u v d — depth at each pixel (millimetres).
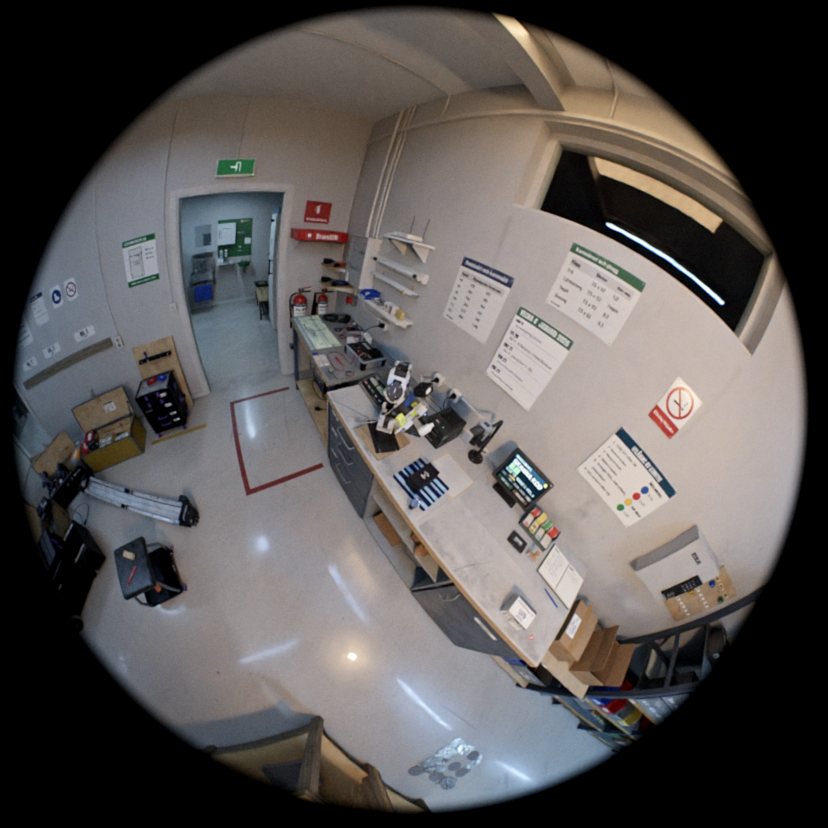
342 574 1305
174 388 1393
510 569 802
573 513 900
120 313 804
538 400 963
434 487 1039
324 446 2057
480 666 931
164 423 1380
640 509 605
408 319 1518
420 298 1380
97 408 796
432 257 1198
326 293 2250
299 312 2061
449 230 1039
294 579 1168
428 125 763
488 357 1124
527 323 894
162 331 1245
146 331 1109
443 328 1308
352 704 611
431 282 1269
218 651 569
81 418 638
